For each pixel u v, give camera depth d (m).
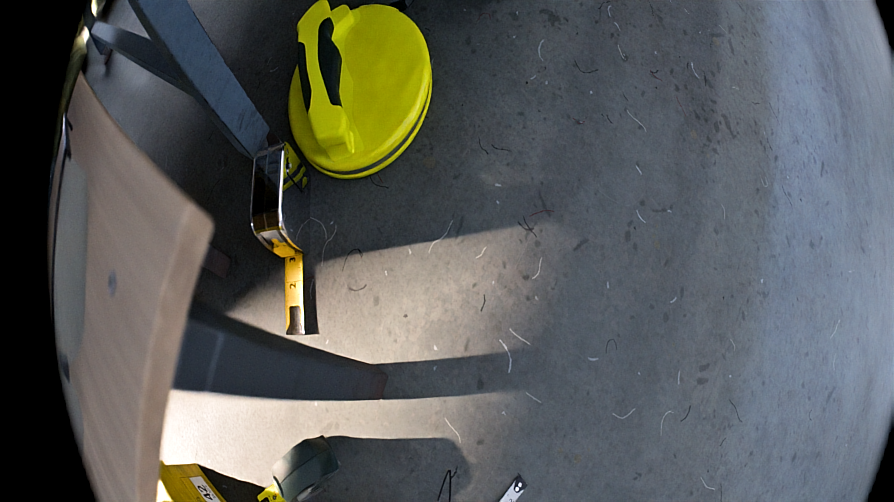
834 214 0.478
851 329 0.431
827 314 0.441
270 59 0.542
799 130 0.512
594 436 0.424
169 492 0.291
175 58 0.264
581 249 0.471
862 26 0.634
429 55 0.532
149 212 0.104
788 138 0.508
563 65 0.526
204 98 0.327
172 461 0.404
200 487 0.367
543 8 0.549
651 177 0.491
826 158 0.502
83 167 0.112
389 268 0.469
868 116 0.537
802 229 0.473
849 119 0.527
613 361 0.442
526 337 0.450
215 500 0.374
